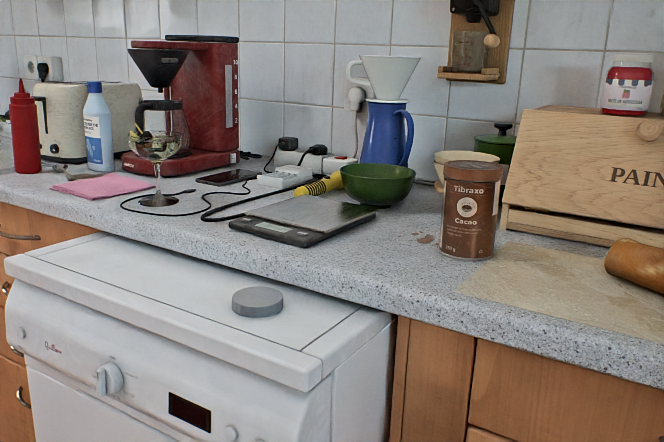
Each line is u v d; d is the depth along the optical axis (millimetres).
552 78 1171
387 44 1346
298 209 1014
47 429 1006
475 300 710
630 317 675
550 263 844
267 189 1235
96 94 1312
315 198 1093
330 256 846
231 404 702
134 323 783
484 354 736
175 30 1685
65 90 1375
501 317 678
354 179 1070
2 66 2192
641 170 889
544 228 964
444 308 713
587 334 635
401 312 747
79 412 936
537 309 688
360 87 1378
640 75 941
